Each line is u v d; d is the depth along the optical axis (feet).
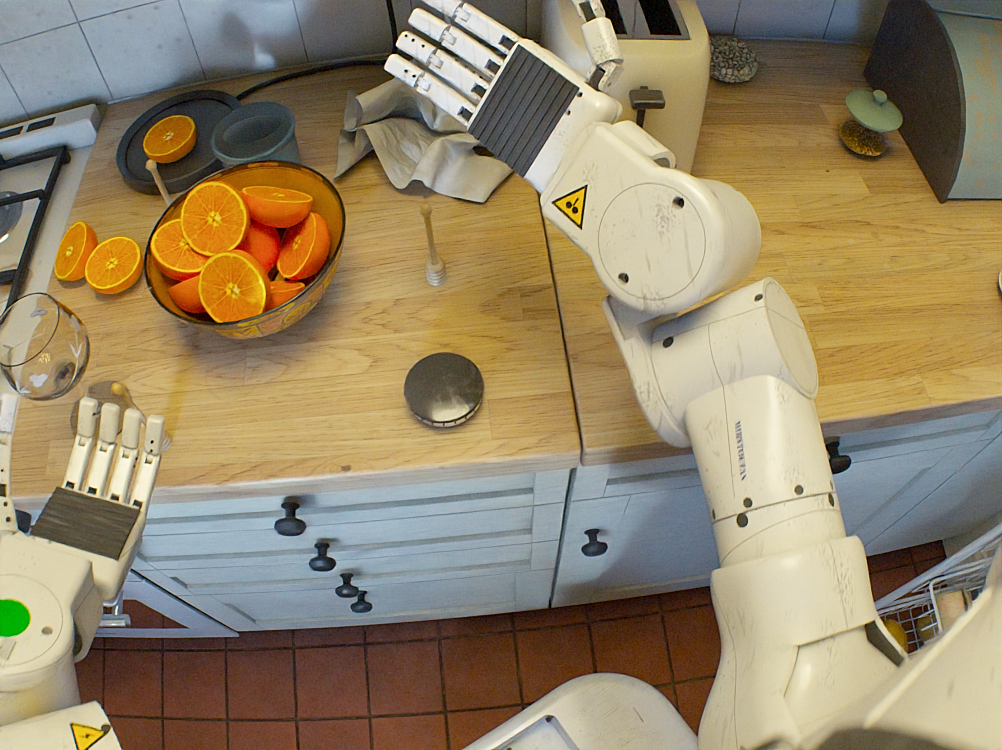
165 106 2.996
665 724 3.365
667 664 4.672
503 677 4.656
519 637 4.790
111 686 4.549
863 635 1.202
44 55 2.797
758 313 1.319
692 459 2.621
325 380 2.346
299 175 2.402
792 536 1.228
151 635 4.321
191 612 3.786
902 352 2.371
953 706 0.272
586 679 3.506
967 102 2.448
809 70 3.146
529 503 2.743
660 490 2.795
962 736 0.250
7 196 2.884
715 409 1.366
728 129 2.915
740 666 1.222
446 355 2.302
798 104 3.012
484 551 3.216
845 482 3.111
